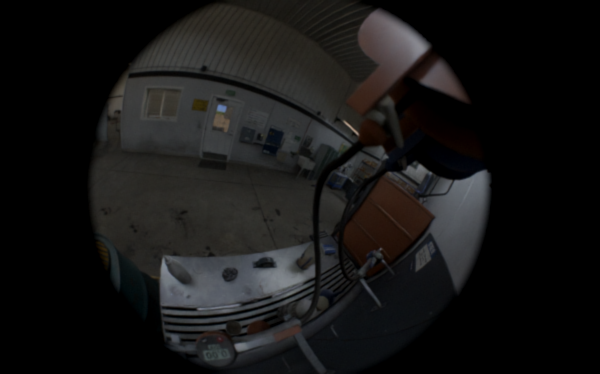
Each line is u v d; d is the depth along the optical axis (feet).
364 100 0.357
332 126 15.586
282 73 8.871
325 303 1.343
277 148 14.266
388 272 1.867
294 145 15.054
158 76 3.288
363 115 0.379
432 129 0.332
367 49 0.289
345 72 10.607
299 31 5.561
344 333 0.710
